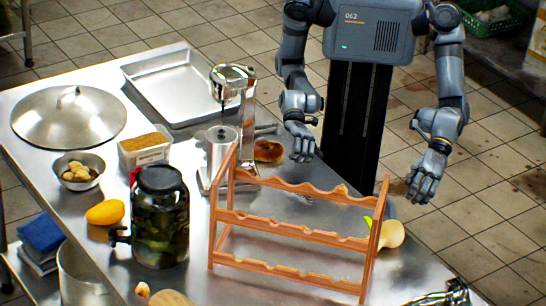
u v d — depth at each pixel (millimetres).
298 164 3097
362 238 2750
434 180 2706
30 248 3486
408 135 4701
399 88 5024
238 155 2945
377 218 2467
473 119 4845
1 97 3281
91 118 3134
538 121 4869
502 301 3854
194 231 2816
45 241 3466
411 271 2744
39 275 3506
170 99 3335
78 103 3165
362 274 2721
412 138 4684
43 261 3483
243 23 5445
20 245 3591
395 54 3186
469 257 4044
